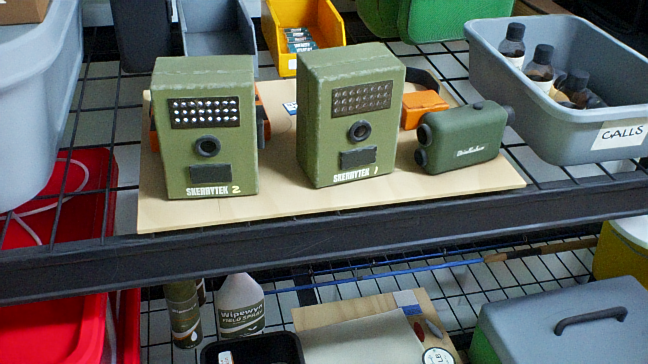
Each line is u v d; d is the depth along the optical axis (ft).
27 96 1.844
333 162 2.105
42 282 1.950
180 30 3.029
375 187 2.185
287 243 2.099
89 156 3.208
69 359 2.108
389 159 2.197
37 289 1.963
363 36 3.472
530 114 2.385
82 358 2.115
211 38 3.280
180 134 1.922
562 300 3.859
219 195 2.090
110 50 3.184
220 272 2.094
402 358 4.056
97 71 3.721
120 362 3.083
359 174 2.184
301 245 2.120
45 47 1.740
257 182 2.080
